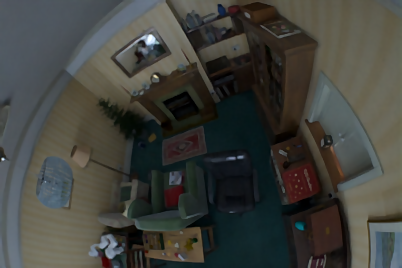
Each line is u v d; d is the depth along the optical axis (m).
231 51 2.520
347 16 0.276
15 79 0.264
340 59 0.503
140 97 2.542
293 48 0.679
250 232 1.738
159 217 1.445
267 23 0.889
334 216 0.684
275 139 1.727
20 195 0.845
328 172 0.948
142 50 1.972
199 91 2.809
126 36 1.724
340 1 0.253
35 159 1.297
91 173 2.332
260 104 1.956
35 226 0.875
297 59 0.774
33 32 0.192
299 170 1.233
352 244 0.466
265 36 0.855
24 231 0.645
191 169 2.003
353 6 0.198
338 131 0.861
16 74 0.251
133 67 2.200
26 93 0.561
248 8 0.958
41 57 0.455
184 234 1.467
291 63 0.806
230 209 1.570
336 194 0.861
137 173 3.178
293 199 1.131
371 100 0.359
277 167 1.488
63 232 1.289
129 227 2.323
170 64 2.291
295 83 0.962
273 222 1.672
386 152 0.287
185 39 1.941
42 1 0.113
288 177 1.257
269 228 1.653
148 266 1.580
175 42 1.963
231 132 2.703
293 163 1.344
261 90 1.891
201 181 2.141
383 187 0.289
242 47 2.448
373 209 0.342
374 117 0.362
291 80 0.937
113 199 2.436
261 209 1.847
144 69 2.290
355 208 0.548
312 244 0.695
